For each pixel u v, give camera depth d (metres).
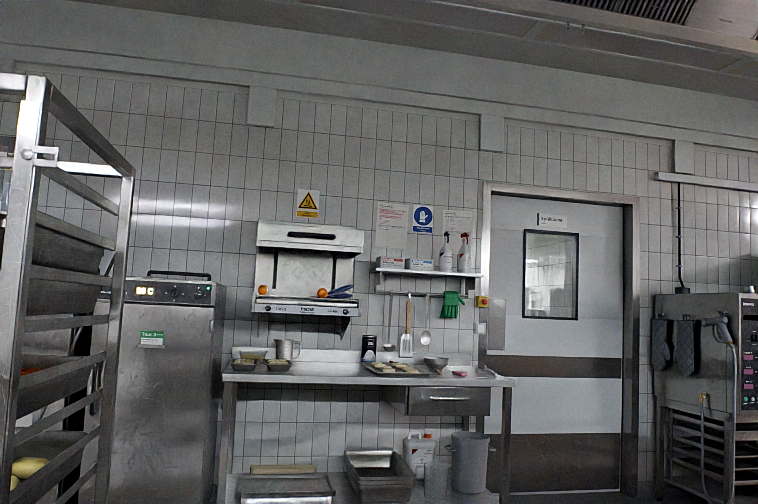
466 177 3.788
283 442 3.388
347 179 3.616
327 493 2.799
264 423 3.375
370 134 3.675
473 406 2.935
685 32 3.384
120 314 1.232
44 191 3.232
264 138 3.530
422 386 2.892
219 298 2.836
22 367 1.177
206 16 3.437
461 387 2.931
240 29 3.497
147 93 3.403
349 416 3.484
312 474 3.193
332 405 3.469
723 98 4.225
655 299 3.941
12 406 0.710
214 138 3.466
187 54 3.415
